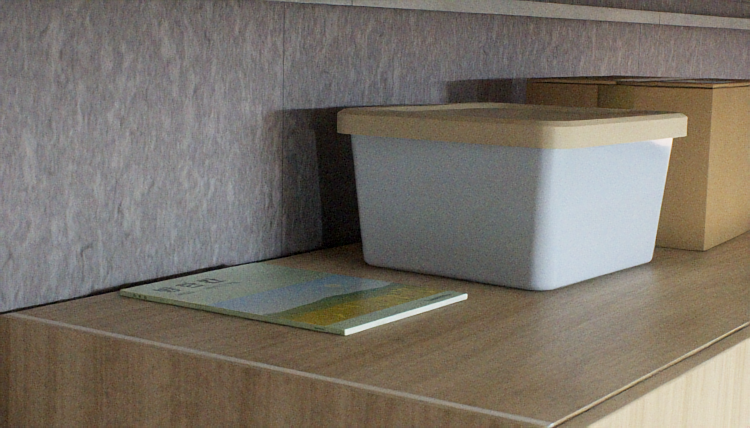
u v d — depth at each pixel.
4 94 1.163
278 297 1.230
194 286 1.277
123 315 1.165
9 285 1.189
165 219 1.353
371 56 1.640
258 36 1.450
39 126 1.200
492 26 1.891
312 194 1.564
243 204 1.457
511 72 1.953
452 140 1.323
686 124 1.479
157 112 1.328
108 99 1.269
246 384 0.990
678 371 1.009
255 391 0.986
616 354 1.052
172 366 1.034
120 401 1.074
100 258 1.281
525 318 1.185
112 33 1.265
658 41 2.421
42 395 1.131
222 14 1.396
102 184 1.273
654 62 2.415
